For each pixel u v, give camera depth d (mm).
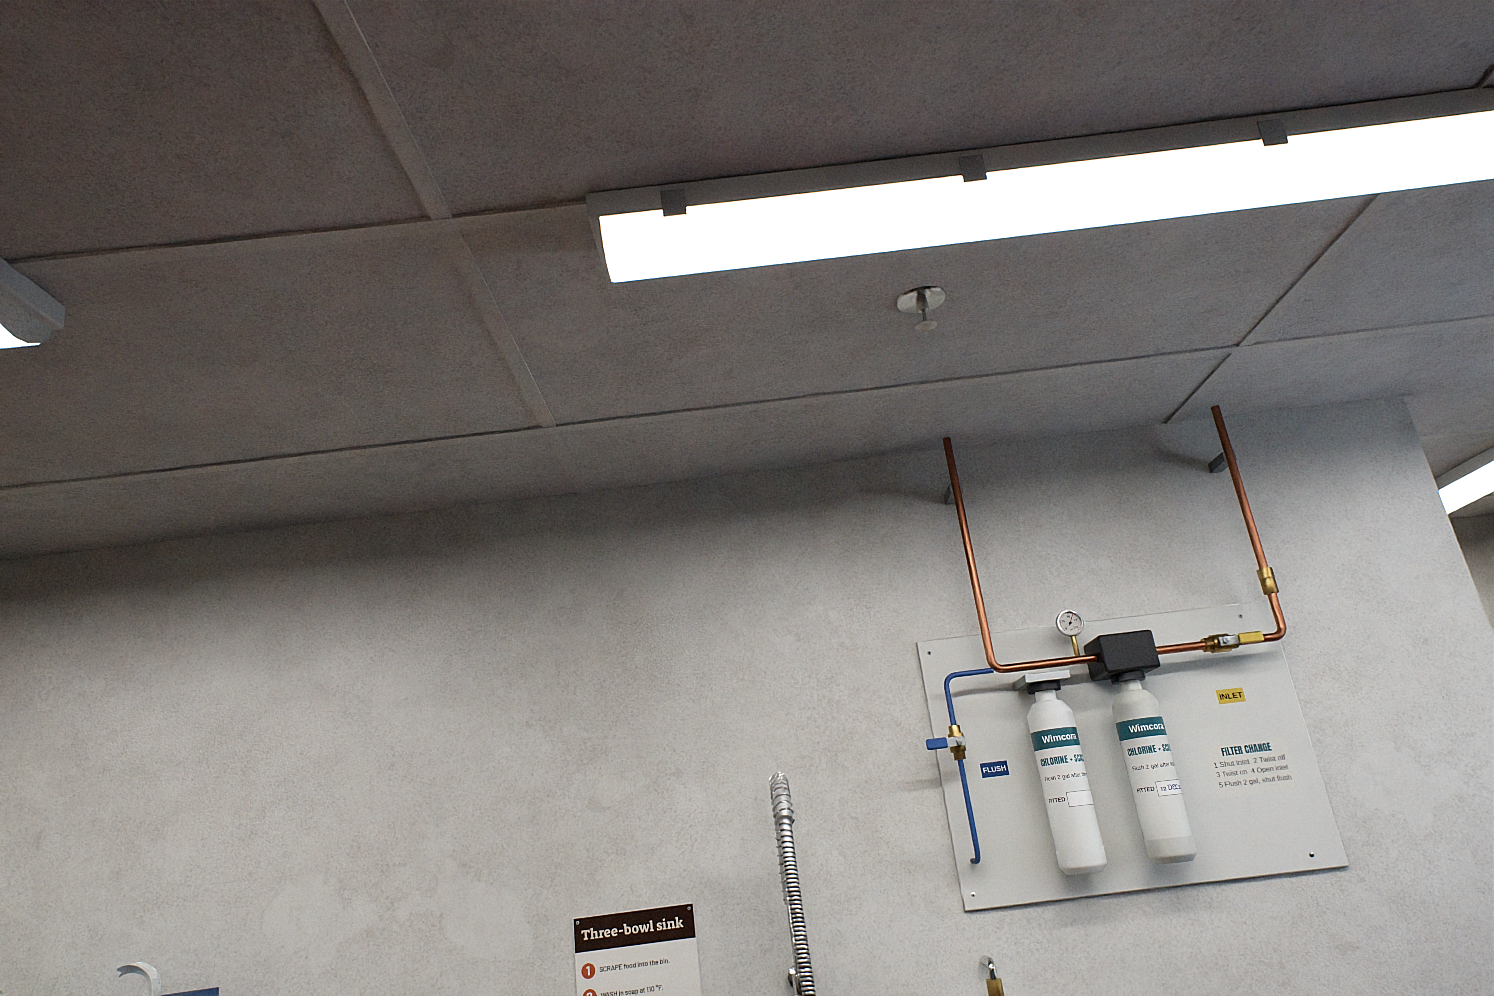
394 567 2042
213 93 980
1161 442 2098
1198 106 1170
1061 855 1756
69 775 1920
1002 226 1215
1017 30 1024
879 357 1671
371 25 926
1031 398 1907
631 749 1913
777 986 1774
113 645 2001
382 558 2049
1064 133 1185
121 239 1168
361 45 941
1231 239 1455
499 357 1522
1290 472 2071
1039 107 1137
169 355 1411
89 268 1203
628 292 1394
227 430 1644
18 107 972
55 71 937
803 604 1999
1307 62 1124
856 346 1624
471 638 1990
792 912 1453
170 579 2043
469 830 1871
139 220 1141
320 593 2027
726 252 1200
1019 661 1941
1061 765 1783
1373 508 2042
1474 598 1978
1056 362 1771
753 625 1987
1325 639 1957
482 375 1568
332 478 1873
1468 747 1886
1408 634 1957
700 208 1174
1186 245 1455
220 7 891
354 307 1351
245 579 2040
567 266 1318
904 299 1493
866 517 2057
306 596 2025
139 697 1965
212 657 1988
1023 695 1920
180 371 1455
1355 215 1435
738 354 1602
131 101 979
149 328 1344
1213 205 1229
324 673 1973
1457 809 1851
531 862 1850
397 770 1909
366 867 1853
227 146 1048
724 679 1953
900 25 999
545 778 1898
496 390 1621
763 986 1774
